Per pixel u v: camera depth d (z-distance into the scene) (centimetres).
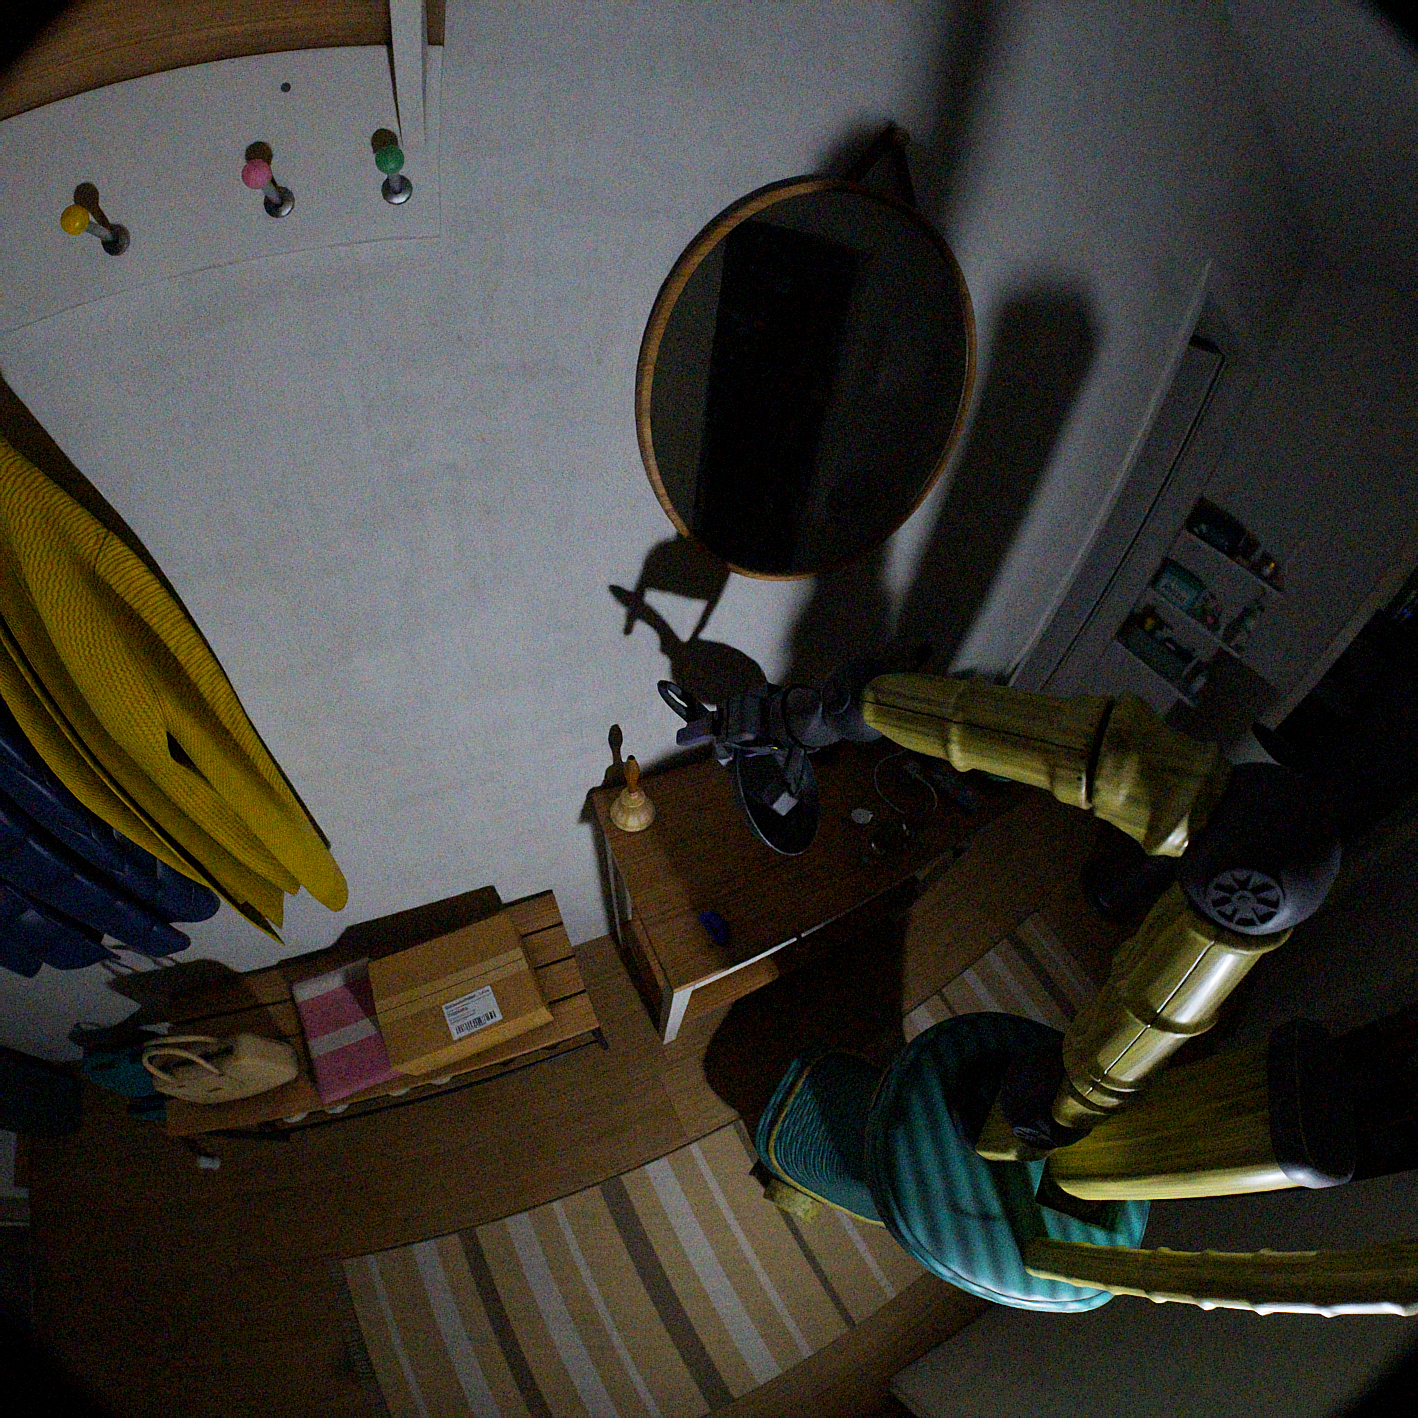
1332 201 46.4
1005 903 164.6
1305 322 90.0
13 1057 45.6
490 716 66.9
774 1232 84.8
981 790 100.5
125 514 27.1
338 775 59.5
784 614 81.9
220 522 33.5
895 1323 66.6
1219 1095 25.5
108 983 55.0
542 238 32.5
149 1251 39.3
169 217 15.4
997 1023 52.4
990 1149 37.7
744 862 81.8
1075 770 24.6
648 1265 76.2
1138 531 182.9
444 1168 84.6
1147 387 85.4
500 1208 80.7
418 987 74.2
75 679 22.5
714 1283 74.3
